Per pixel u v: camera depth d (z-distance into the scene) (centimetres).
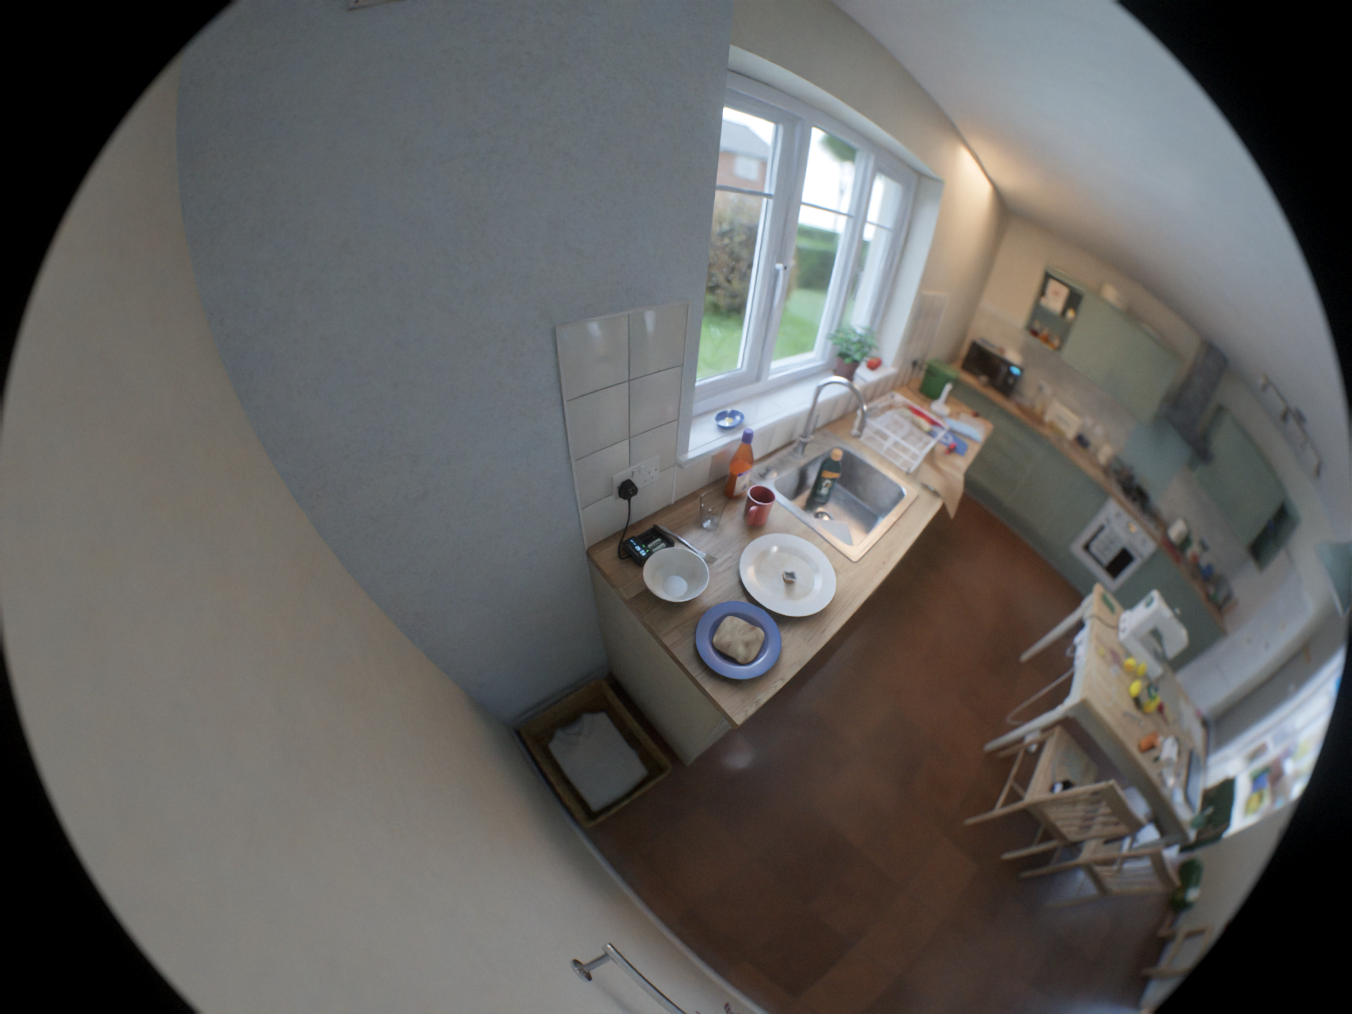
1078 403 197.1
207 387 20.9
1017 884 83.6
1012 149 66.7
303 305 30.2
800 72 43.0
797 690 169.0
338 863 15.1
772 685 81.5
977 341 227.2
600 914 61.3
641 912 92.6
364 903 13.9
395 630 71.8
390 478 55.8
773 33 33.2
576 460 83.2
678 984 51.3
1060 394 208.8
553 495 85.4
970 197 118.8
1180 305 67.2
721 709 78.6
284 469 40.1
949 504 131.9
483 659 103.9
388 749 38.2
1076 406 199.8
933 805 125.1
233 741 12.5
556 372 66.5
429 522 66.6
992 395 223.9
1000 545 242.7
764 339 120.8
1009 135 57.0
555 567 101.3
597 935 48.8
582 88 32.2
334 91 12.7
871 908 95.3
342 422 44.3
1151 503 149.1
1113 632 103.8
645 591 96.8
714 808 131.5
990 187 125.7
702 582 94.3
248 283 22.1
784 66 40.8
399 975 9.8
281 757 17.2
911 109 61.9
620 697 163.2
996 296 219.0
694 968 73.2
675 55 32.8
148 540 9.9
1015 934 62.5
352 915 11.7
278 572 31.4
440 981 12.4
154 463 11.4
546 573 100.3
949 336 219.1
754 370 128.8
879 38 36.6
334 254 29.3
